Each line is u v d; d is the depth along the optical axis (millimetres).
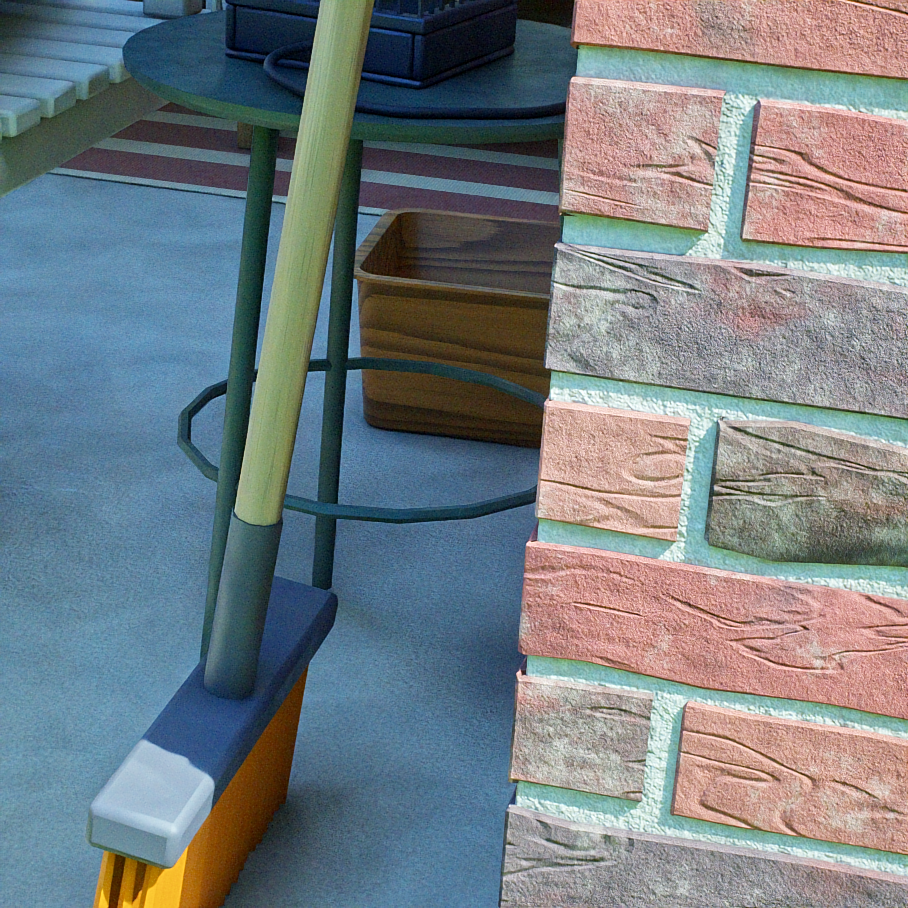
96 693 1586
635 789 1043
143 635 1677
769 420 957
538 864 1072
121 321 2370
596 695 1029
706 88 907
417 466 2033
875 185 903
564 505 994
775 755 1018
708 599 995
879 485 952
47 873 1365
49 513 1881
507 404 2073
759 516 973
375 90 1326
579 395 975
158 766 1174
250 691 1261
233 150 3084
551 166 3110
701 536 987
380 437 2096
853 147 900
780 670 1001
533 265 2250
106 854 1151
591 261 946
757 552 980
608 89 913
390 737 1552
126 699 1580
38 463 1983
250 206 1359
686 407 964
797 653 995
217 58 1385
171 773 1171
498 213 2858
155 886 1153
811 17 882
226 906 1343
